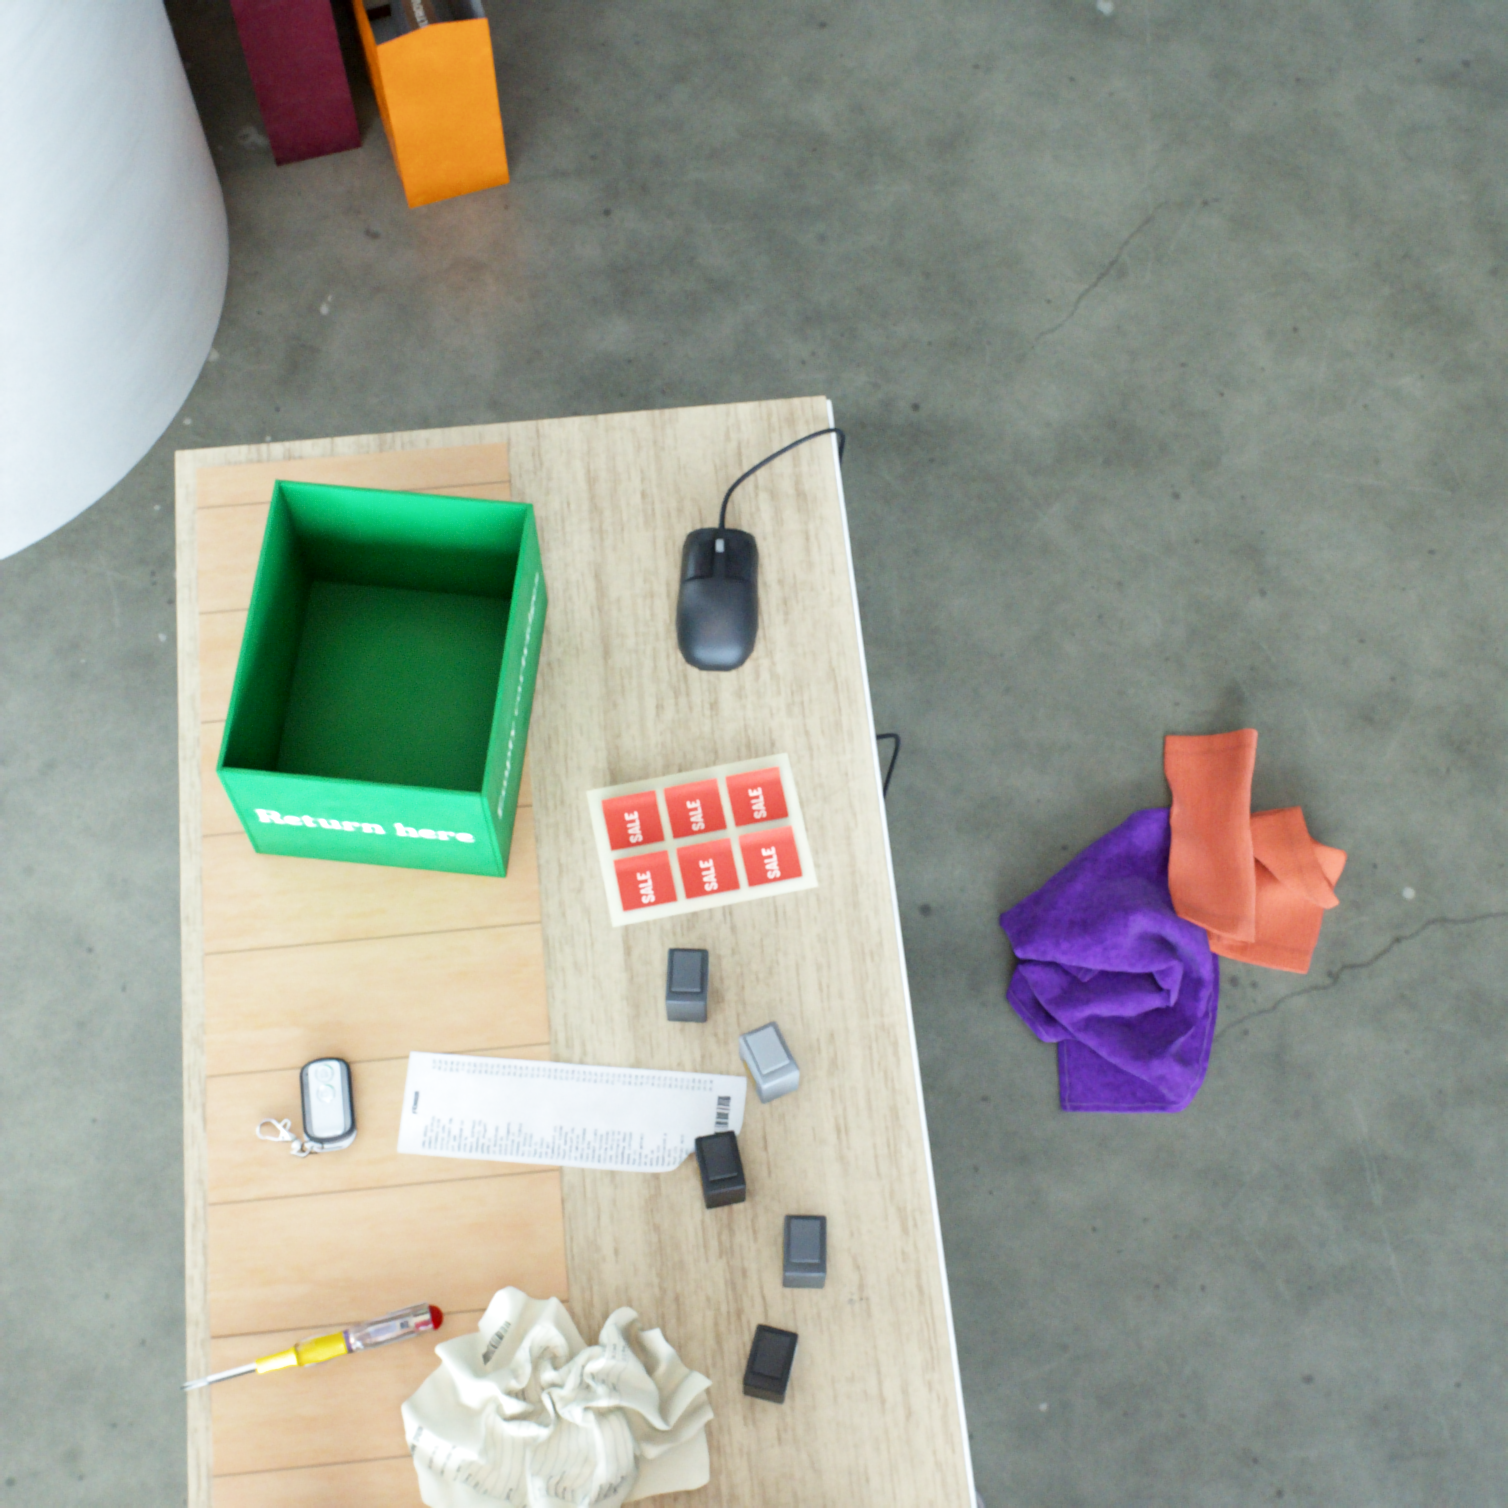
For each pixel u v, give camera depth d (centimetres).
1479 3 328.0
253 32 293.5
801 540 188.5
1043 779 284.0
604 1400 158.3
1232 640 291.1
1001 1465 254.2
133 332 283.2
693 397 303.3
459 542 178.0
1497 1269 262.5
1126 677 289.1
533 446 191.5
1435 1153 267.4
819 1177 169.3
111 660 288.8
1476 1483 254.0
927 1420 163.1
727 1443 162.4
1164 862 279.4
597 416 192.5
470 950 175.3
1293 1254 263.0
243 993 173.9
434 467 190.5
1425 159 318.1
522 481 190.2
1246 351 306.6
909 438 301.4
